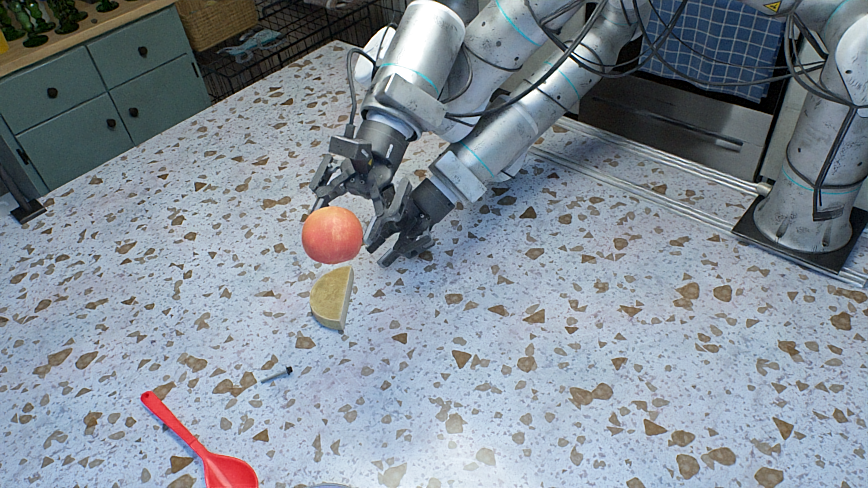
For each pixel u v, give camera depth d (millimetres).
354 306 1149
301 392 1023
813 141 1003
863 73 883
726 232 1190
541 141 1472
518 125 1090
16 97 1897
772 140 2272
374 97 878
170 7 2165
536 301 1118
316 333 1111
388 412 981
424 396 996
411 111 868
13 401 1064
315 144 1552
